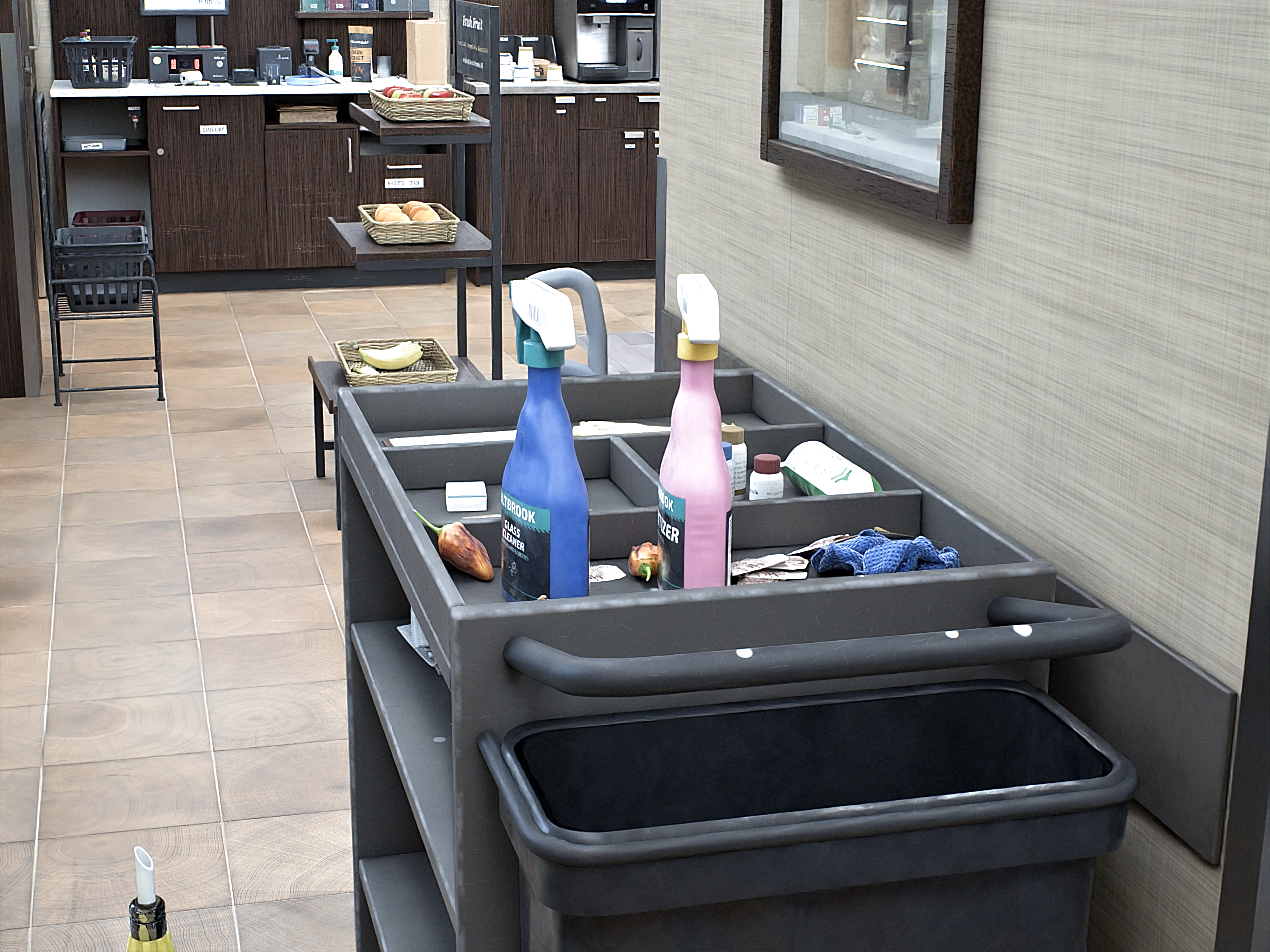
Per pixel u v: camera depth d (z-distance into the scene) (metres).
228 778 3.618
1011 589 1.568
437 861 1.658
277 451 5.922
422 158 8.593
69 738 3.788
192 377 6.902
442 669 1.519
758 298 2.427
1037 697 1.549
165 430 6.158
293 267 8.591
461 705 1.470
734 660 1.266
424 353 5.585
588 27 8.834
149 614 4.487
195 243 8.432
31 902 3.144
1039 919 1.417
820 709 1.532
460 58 5.366
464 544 1.668
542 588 1.561
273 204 8.476
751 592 1.510
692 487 1.572
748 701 1.524
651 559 1.673
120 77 8.162
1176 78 1.439
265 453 5.897
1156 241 1.482
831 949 1.382
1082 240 1.597
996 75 1.734
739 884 1.331
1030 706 1.544
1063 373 1.644
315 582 4.724
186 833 3.393
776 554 1.761
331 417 6.348
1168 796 1.498
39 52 8.600
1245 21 1.346
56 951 2.990
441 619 1.508
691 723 1.504
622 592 1.654
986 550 1.677
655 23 8.827
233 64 8.819
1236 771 1.412
